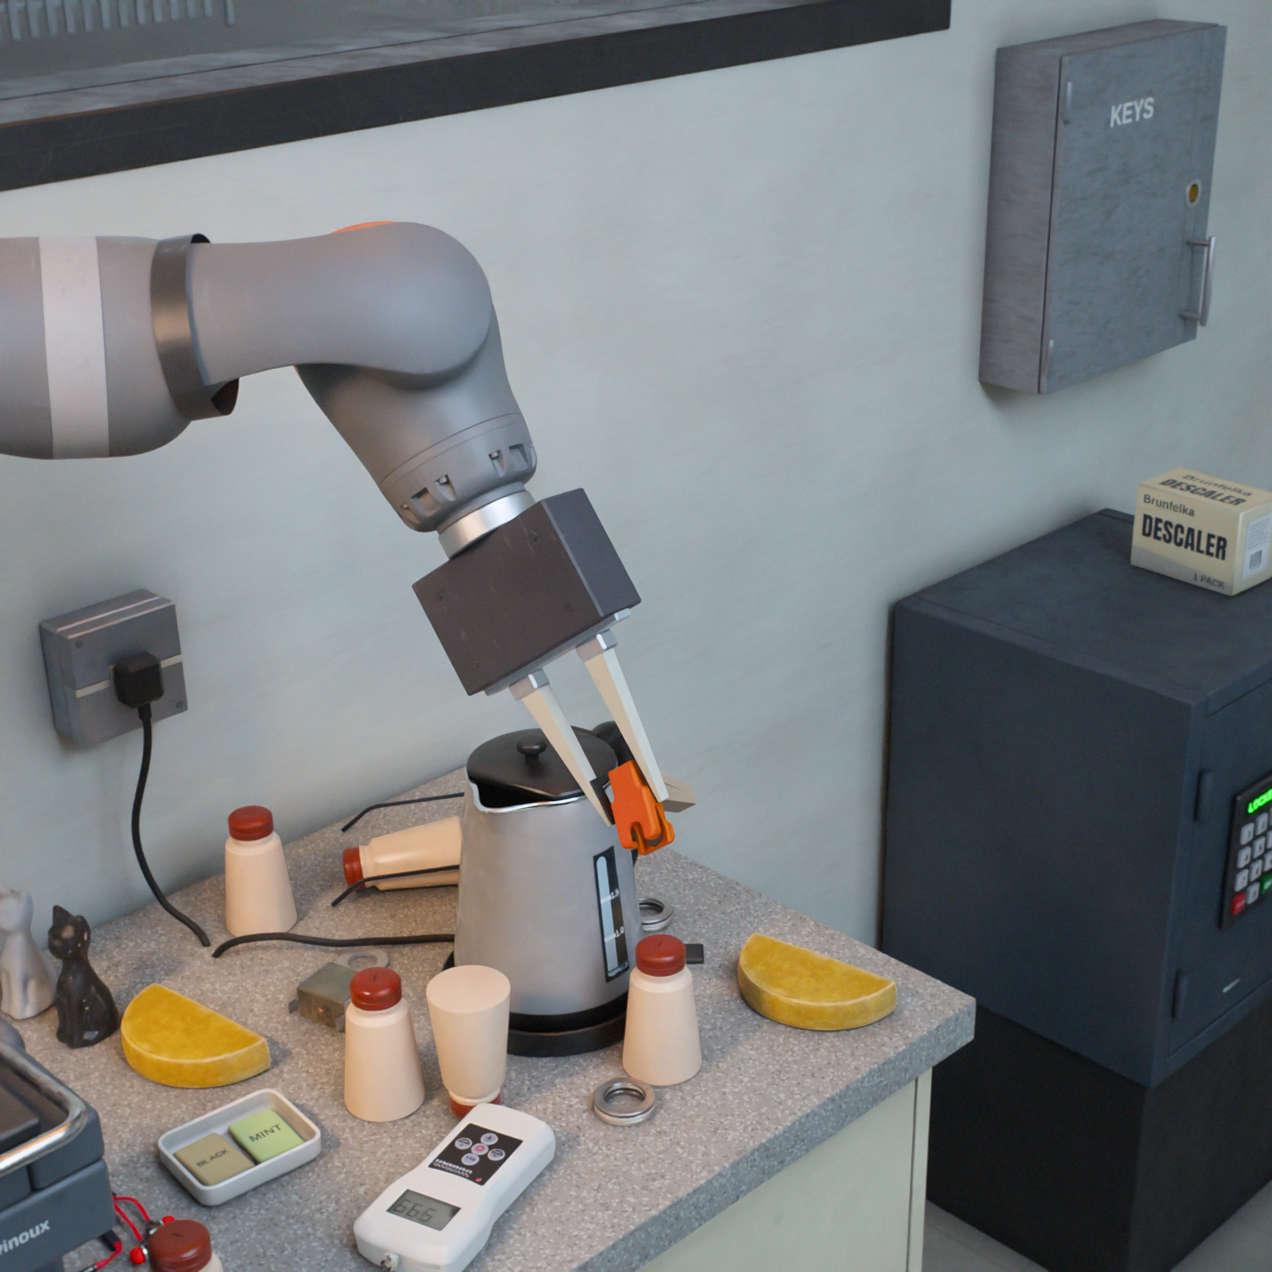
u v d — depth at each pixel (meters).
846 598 2.434
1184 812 2.262
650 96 1.969
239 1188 1.431
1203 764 2.265
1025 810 2.427
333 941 1.689
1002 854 2.477
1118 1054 2.439
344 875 1.800
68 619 1.660
